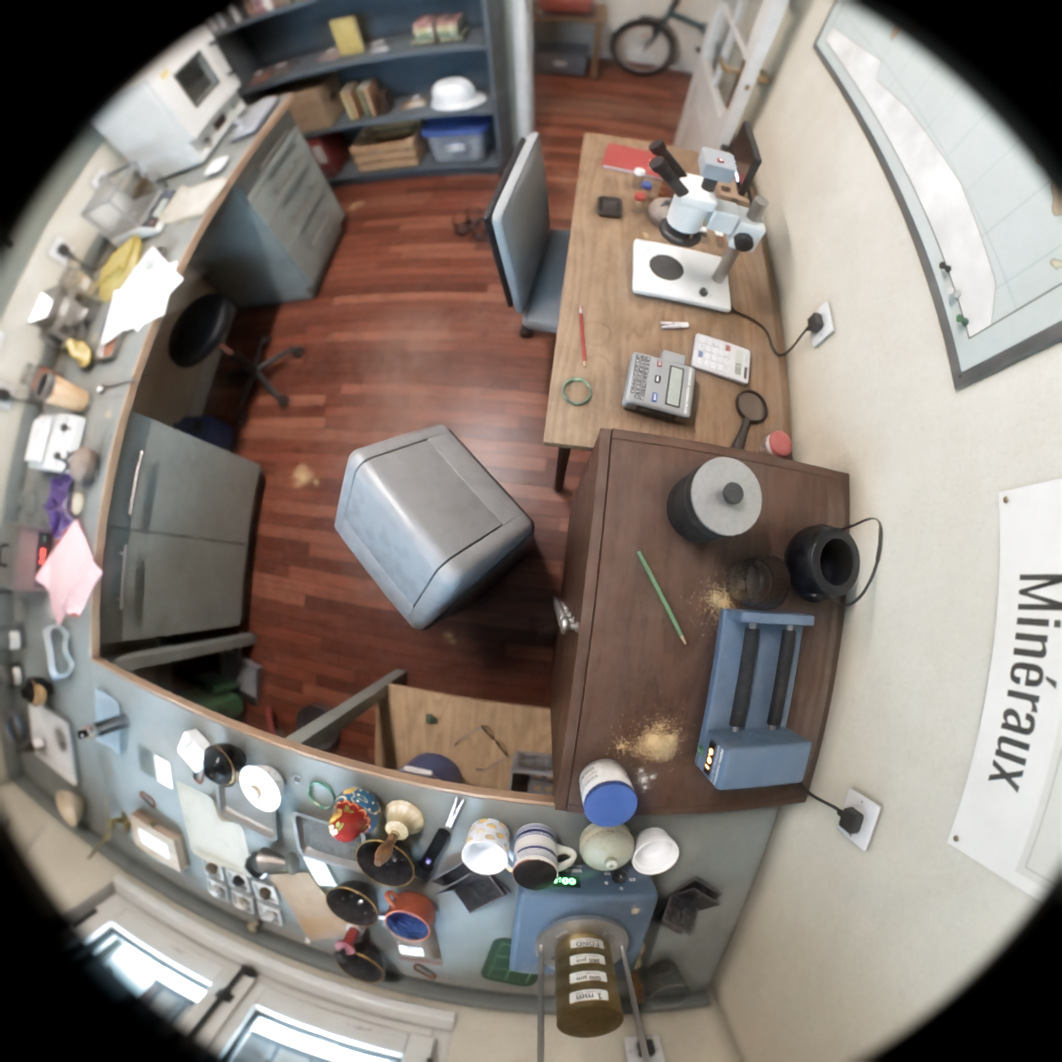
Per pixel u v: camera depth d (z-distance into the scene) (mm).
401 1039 461
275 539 1618
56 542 707
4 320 534
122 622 841
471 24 999
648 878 603
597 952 471
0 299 497
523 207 883
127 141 613
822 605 656
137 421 843
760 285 951
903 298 482
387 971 626
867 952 319
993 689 300
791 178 774
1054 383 236
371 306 1718
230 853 648
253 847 655
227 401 1677
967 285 335
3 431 626
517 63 1222
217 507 1297
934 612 433
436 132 1489
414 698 1353
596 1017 351
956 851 272
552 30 1763
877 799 446
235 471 1381
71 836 568
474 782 1326
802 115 641
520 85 1358
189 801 657
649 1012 578
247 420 1667
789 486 675
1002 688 287
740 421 912
